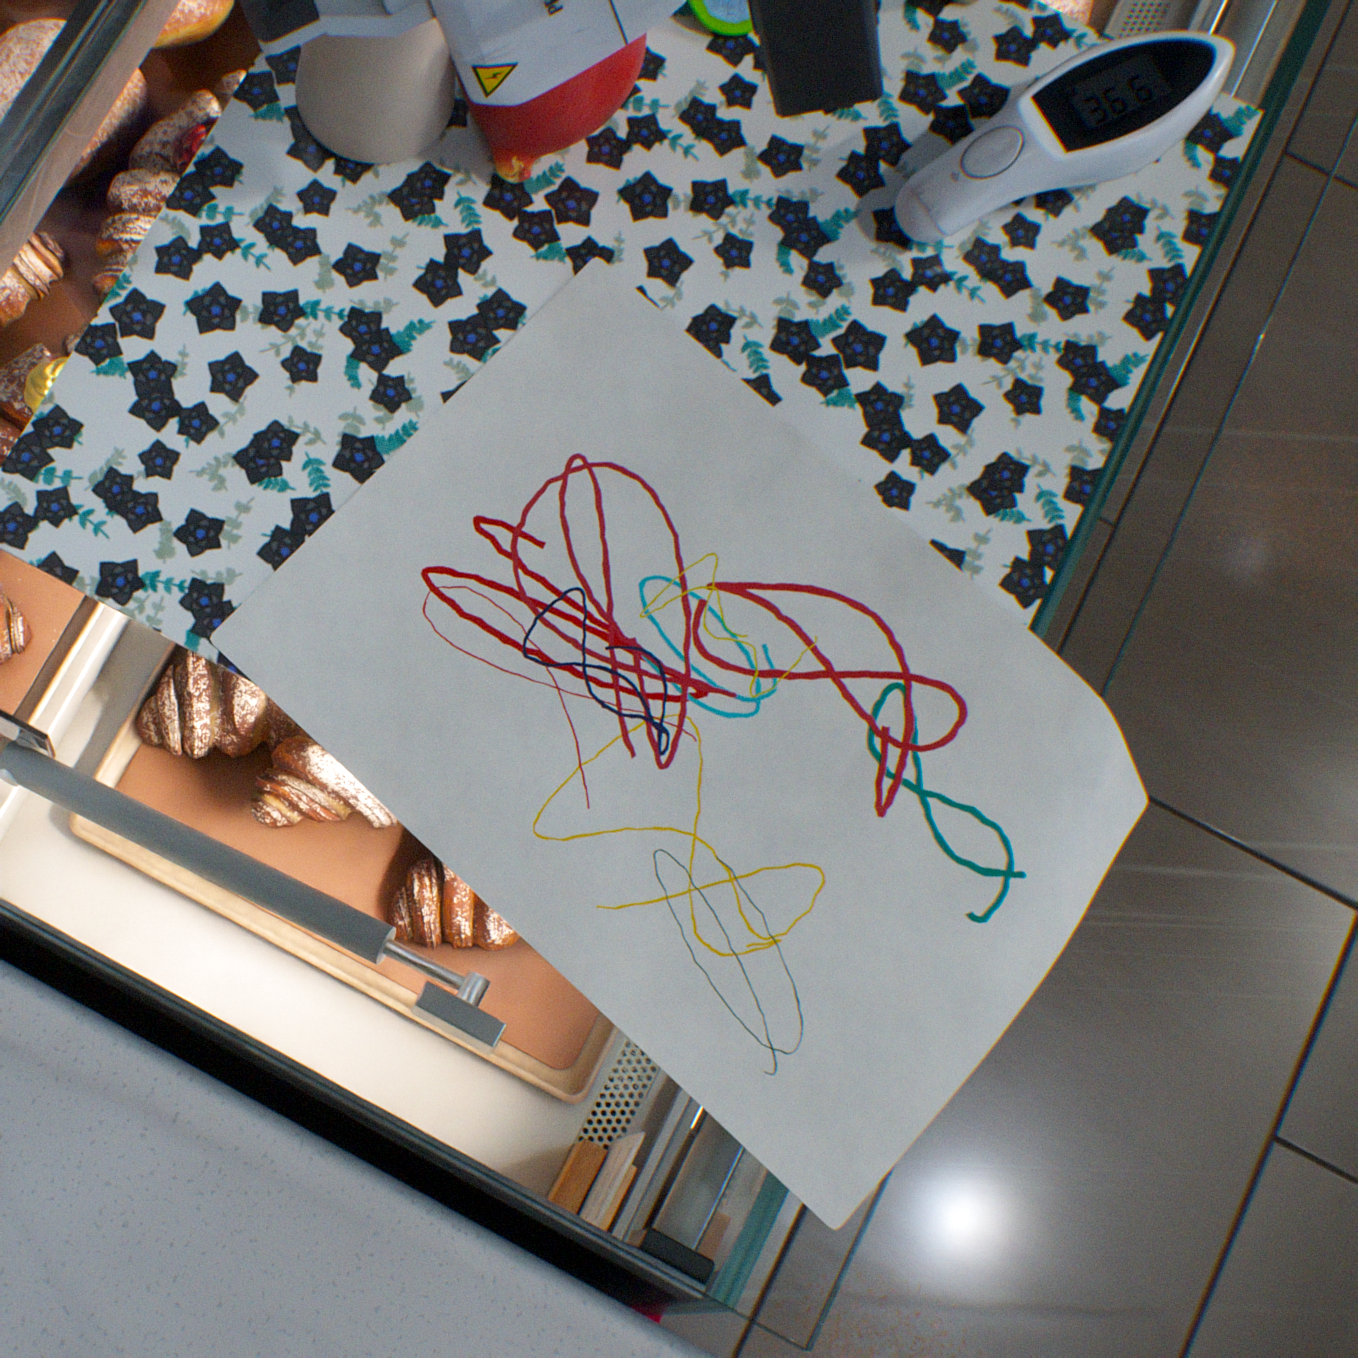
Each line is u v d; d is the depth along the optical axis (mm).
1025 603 752
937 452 767
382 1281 702
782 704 740
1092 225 792
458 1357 696
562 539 753
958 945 721
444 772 730
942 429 769
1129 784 759
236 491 755
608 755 733
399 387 767
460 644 742
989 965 721
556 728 735
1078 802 741
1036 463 767
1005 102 805
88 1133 712
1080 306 783
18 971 730
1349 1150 1595
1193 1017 1619
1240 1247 1574
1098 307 784
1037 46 812
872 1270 1563
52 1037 720
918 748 736
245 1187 708
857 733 737
